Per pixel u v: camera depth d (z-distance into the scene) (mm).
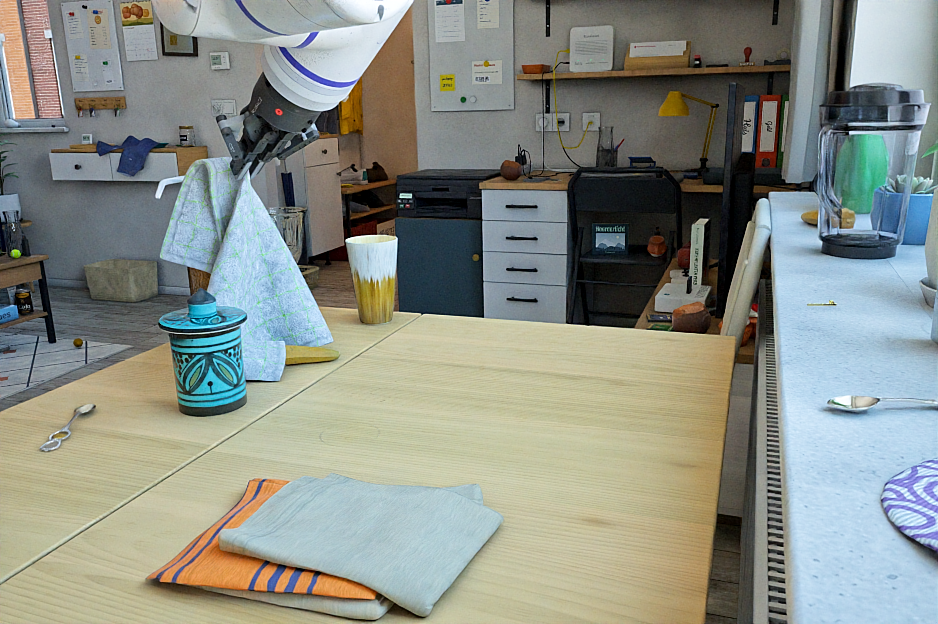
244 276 960
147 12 4245
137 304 4448
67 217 4807
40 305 4478
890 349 580
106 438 781
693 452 719
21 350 3615
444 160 3886
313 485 619
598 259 3071
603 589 520
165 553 575
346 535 544
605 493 647
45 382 3193
